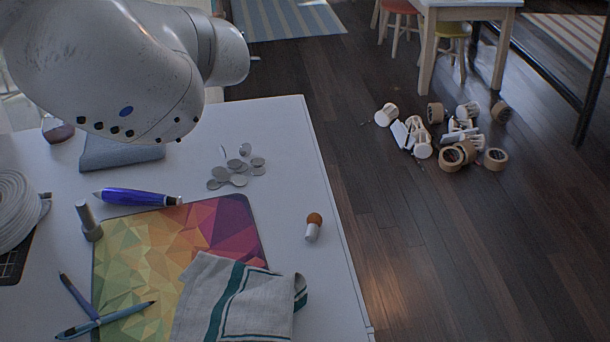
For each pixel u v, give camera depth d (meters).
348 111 2.336
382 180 1.930
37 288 0.590
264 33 3.109
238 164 0.781
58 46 0.221
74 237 0.668
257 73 2.670
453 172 1.957
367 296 1.492
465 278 1.528
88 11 0.230
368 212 1.790
